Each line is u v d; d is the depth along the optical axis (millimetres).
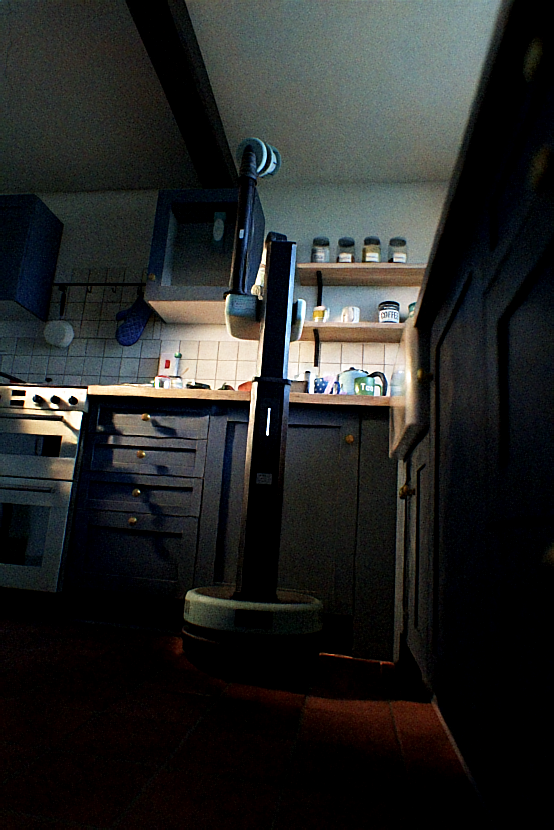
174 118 2542
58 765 883
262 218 2842
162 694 1290
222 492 2044
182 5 1930
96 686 1307
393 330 2502
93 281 3002
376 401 1991
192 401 2144
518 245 562
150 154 2807
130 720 1106
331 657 1819
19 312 2880
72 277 3027
